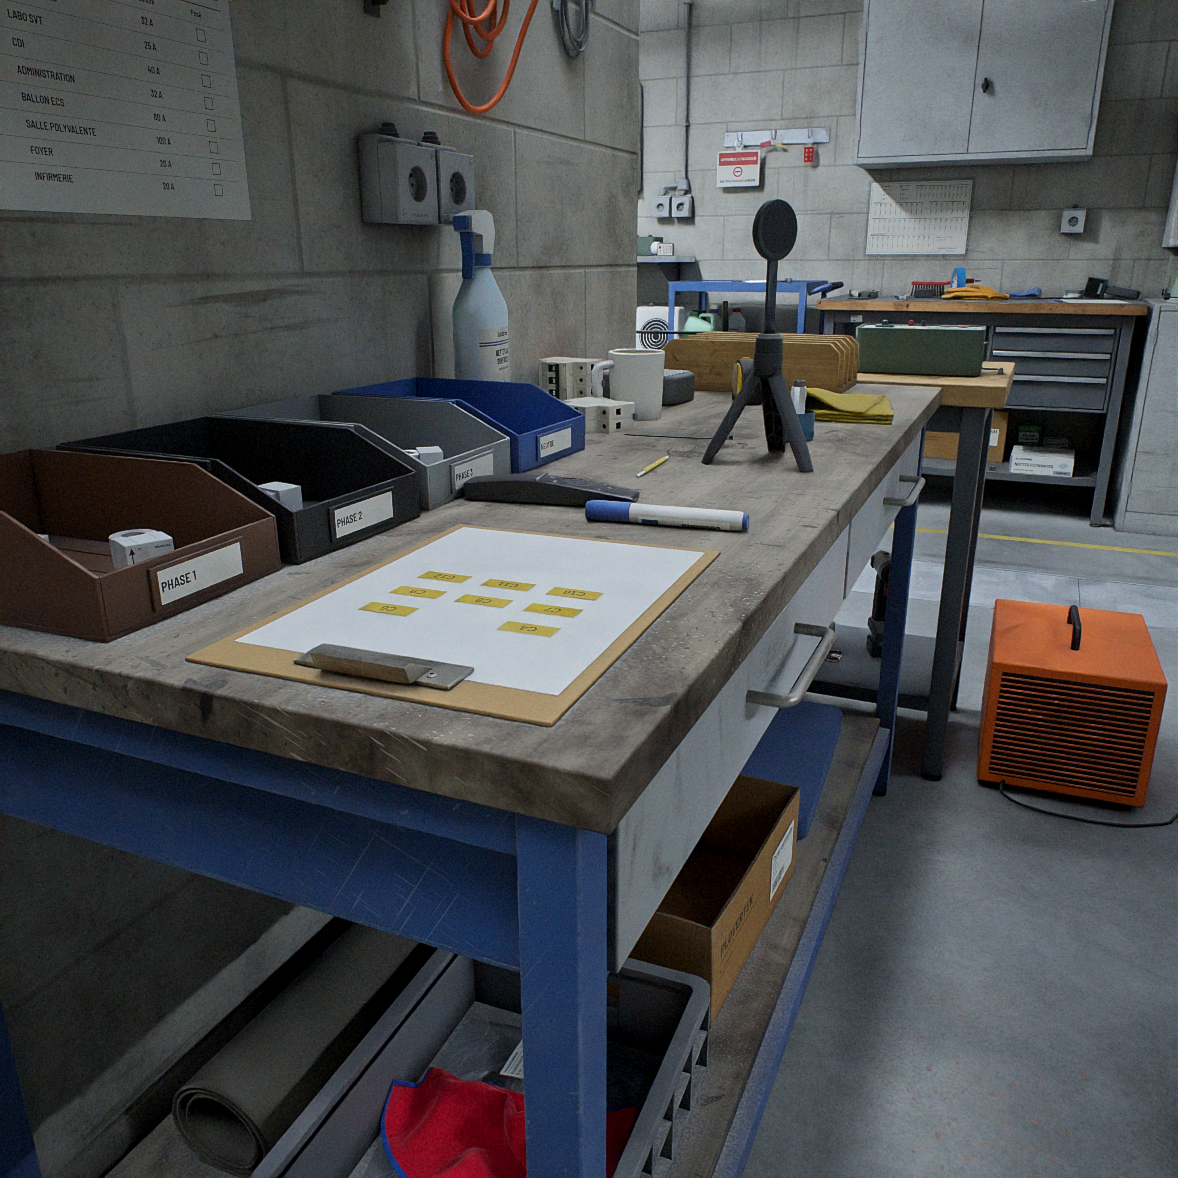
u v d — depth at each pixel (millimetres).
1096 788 1905
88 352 851
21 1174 838
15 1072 820
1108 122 3959
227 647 579
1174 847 1797
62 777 686
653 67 4599
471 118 1346
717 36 4449
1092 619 2120
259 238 1016
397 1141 973
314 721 502
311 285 1097
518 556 752
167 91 890
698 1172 968
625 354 1356
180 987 1048
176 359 938
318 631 603
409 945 1153
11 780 712
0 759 710
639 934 581
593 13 1638
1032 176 4118
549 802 456
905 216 4349
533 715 492
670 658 569
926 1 3830
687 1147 996
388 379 1248
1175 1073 1301
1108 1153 1185
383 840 577
